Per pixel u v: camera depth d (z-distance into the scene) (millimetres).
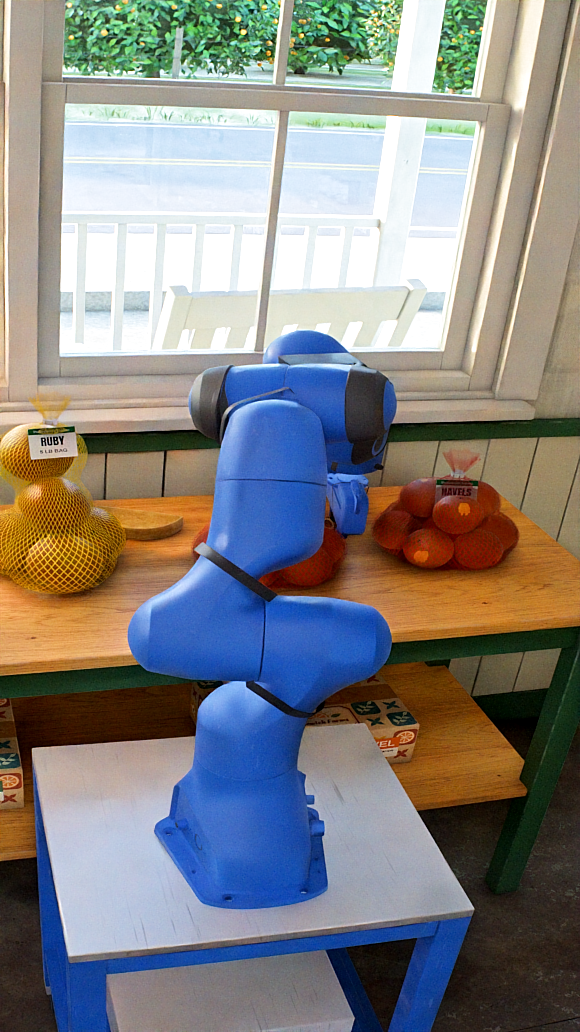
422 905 1298
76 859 1329
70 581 1642
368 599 1741
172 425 1962
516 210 1977
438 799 1961
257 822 1290
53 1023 1801
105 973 1222
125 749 1529
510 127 1919
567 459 2287
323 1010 1521
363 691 2084
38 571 1629
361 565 1841
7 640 1565
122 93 1734
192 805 1324
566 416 2239
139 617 1207
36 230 1786
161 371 2030
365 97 1835
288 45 1796
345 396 1280
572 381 2195
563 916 2107
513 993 1925
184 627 1186
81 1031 1278
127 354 1999
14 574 1735
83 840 1360
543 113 1884
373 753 1560
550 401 2208
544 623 1729
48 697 2157
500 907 2121
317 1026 1504
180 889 1296
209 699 1295
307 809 1429
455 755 2080
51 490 1644
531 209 1979
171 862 1336
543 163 1924
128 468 2044
